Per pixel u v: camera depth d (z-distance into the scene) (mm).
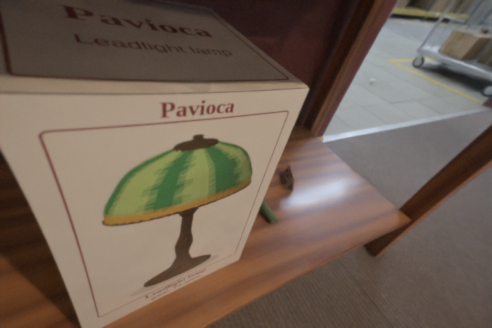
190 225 327
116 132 191
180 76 215
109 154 200
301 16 718
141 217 268
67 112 167
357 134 1431
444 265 880
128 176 223
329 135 1359
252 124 259
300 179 729
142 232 285
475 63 2568
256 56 299
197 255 393
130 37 246
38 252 439
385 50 3141
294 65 818
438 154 1460
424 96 2164
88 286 301
